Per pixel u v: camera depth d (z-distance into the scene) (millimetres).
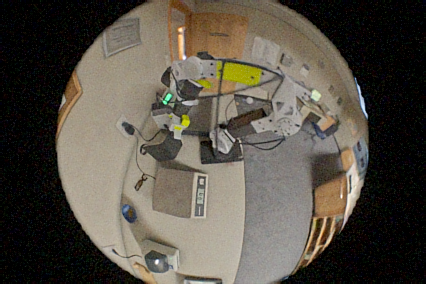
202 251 223
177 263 137
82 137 110
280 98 130
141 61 341
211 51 1213
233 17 523
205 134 509
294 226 759
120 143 355
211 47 1138
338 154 1569
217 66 141
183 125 277
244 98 2316
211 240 261
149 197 340
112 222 159
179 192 330
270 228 840
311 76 1150
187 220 309
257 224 905
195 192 347
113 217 186
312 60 743
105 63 108
